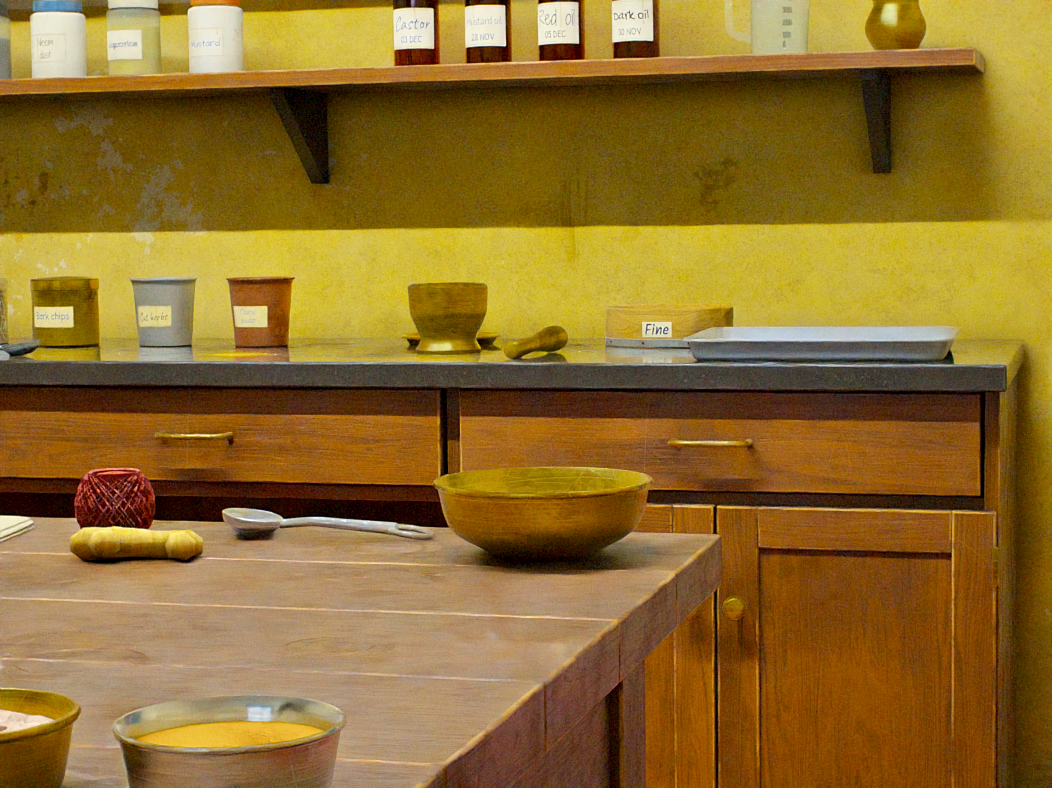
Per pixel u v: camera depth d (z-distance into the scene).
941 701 2.824
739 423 2.859
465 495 1.531
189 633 1.309
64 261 3.668
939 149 3.277
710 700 2.898
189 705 0.965
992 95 3.250
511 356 2.982
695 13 3.356
